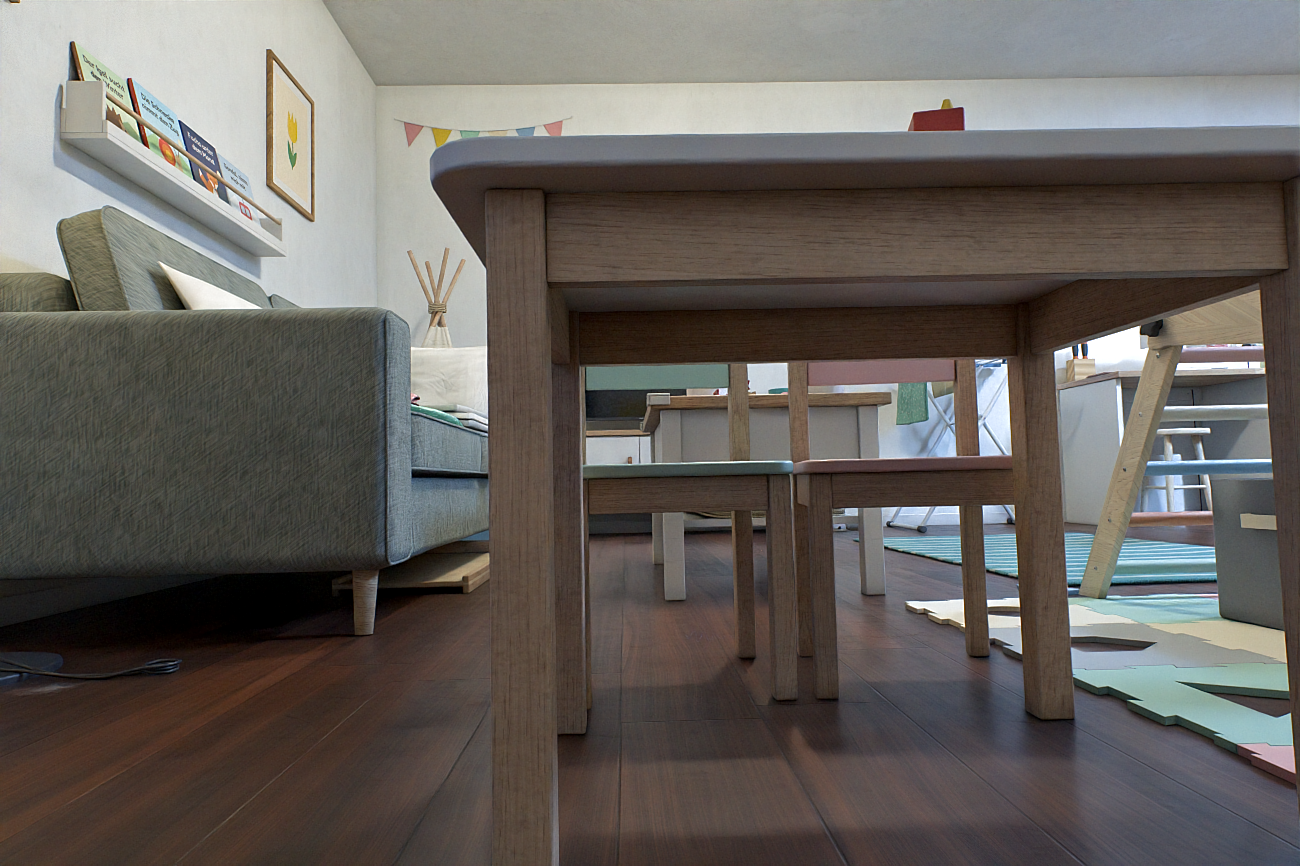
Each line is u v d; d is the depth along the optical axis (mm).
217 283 2015
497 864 494
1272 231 542
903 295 860
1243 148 498
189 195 2288
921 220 537
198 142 2497
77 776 778
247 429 1432
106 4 2097
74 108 1913
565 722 864
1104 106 4497
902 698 976
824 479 992
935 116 541
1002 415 4373
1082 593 1694
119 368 1432
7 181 1745
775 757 780
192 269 1892
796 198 535
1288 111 4522
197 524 1419
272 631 1544
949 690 1008
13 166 1763
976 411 1209
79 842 631
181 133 2407
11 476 1416
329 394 1439
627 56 4150
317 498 1427
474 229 604
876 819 634
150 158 2082
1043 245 538
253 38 2933
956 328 912
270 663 1259
